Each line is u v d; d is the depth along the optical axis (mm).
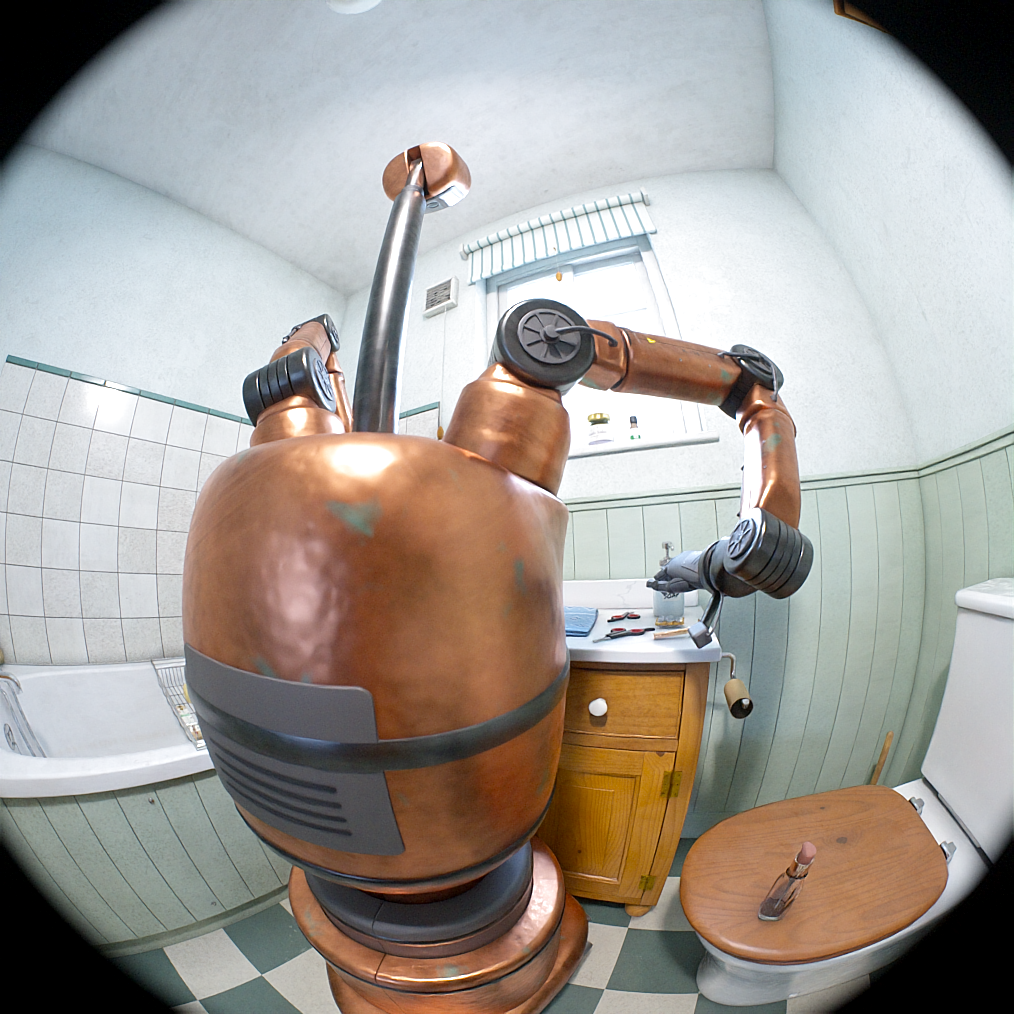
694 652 439
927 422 417
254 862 340
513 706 187
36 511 357
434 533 181
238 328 1075
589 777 499
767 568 235
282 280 1244
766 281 725
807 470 669
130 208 435
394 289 343
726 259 785
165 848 190
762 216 713
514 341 327
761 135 531
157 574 768
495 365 341
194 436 933
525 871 248
